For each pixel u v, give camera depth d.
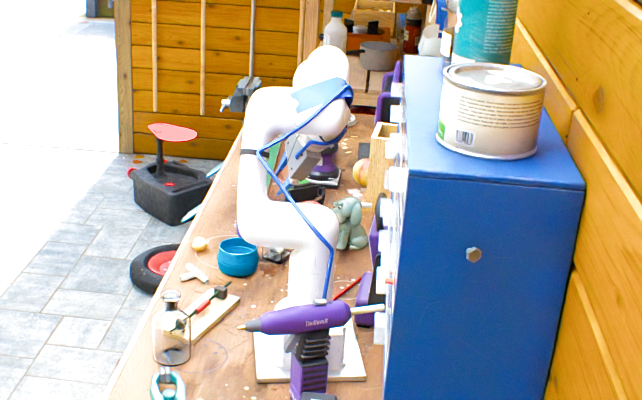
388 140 2.069
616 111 0.691
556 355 0.828
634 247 0.616
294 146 1.801
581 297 0.757
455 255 0.802
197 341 1.572
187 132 4.131
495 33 0.903
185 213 4.061
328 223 1.429
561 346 0.811
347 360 1.520
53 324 3.204
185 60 4.642
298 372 1.363
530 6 1.136
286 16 4.497
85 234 3.918
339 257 1.915
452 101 0.807
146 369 1.481
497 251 0.797
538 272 0.801
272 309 1.693
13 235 3.864
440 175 0.772
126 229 3.990
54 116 5.437
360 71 3.218
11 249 3.739
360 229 1.947
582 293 0.761
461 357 0.846
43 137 5.069
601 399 0.663
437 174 0.772
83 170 4.626
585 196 0.770
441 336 0.839
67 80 6.196
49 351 3.039
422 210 0.787
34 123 5.294
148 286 3.410
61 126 5.268
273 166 2.349
